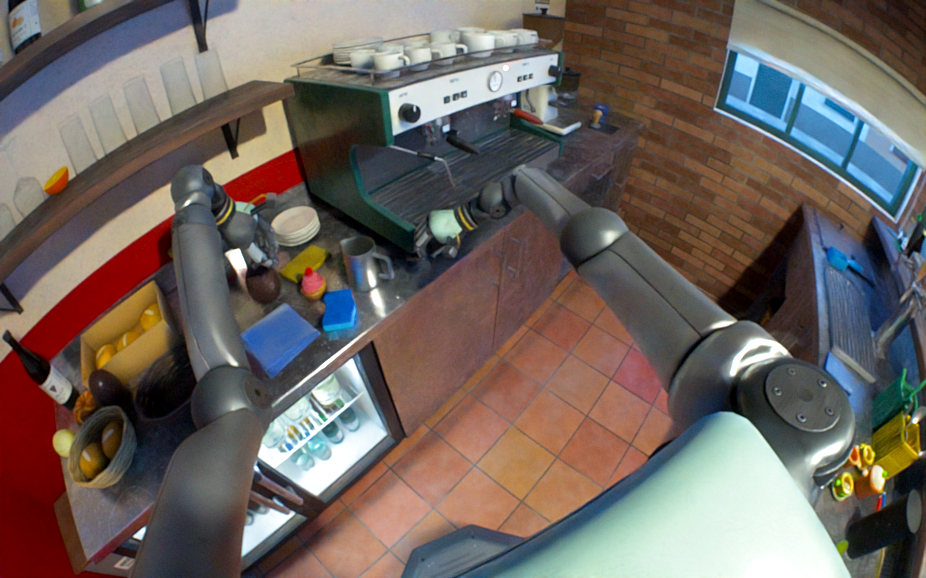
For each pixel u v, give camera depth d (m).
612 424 1.501
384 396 1.049
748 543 0.082
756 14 0.913
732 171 1.520
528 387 1.660
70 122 0.449
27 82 0.290
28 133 0.358
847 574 0.053
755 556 0.078
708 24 1.140
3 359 0.444
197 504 0.206
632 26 1.429
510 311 1.507
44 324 0.564
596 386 1.642
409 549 1.169
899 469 0.313
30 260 0.481
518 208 1.090
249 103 0.623
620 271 0.362
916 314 0.491
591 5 1.493
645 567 0.086
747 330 0.219
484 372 1.725
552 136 1.195
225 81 0.737
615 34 1.525
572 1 1.546
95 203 0.603
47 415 0.610
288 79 0.804
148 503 0.474
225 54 0.691
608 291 0.377
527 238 1.268
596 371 1.700
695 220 1.853
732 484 0.100
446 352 1.224
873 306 0.754
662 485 0.108
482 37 0.802
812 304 0.830
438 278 0.896
